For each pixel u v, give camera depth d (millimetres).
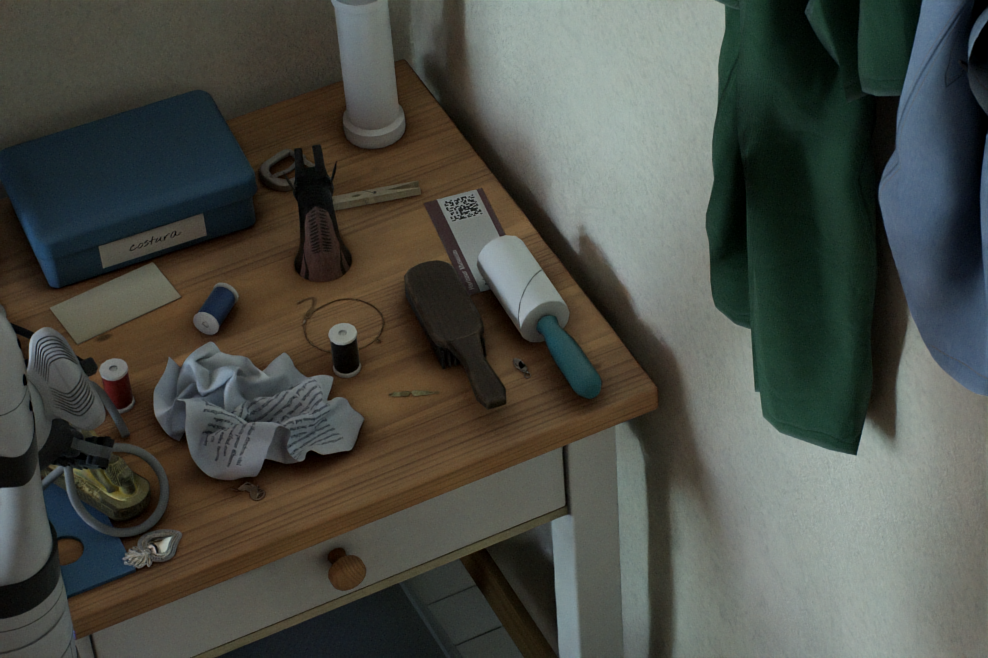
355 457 2482
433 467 2468
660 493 2686
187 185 2660
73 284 2666
